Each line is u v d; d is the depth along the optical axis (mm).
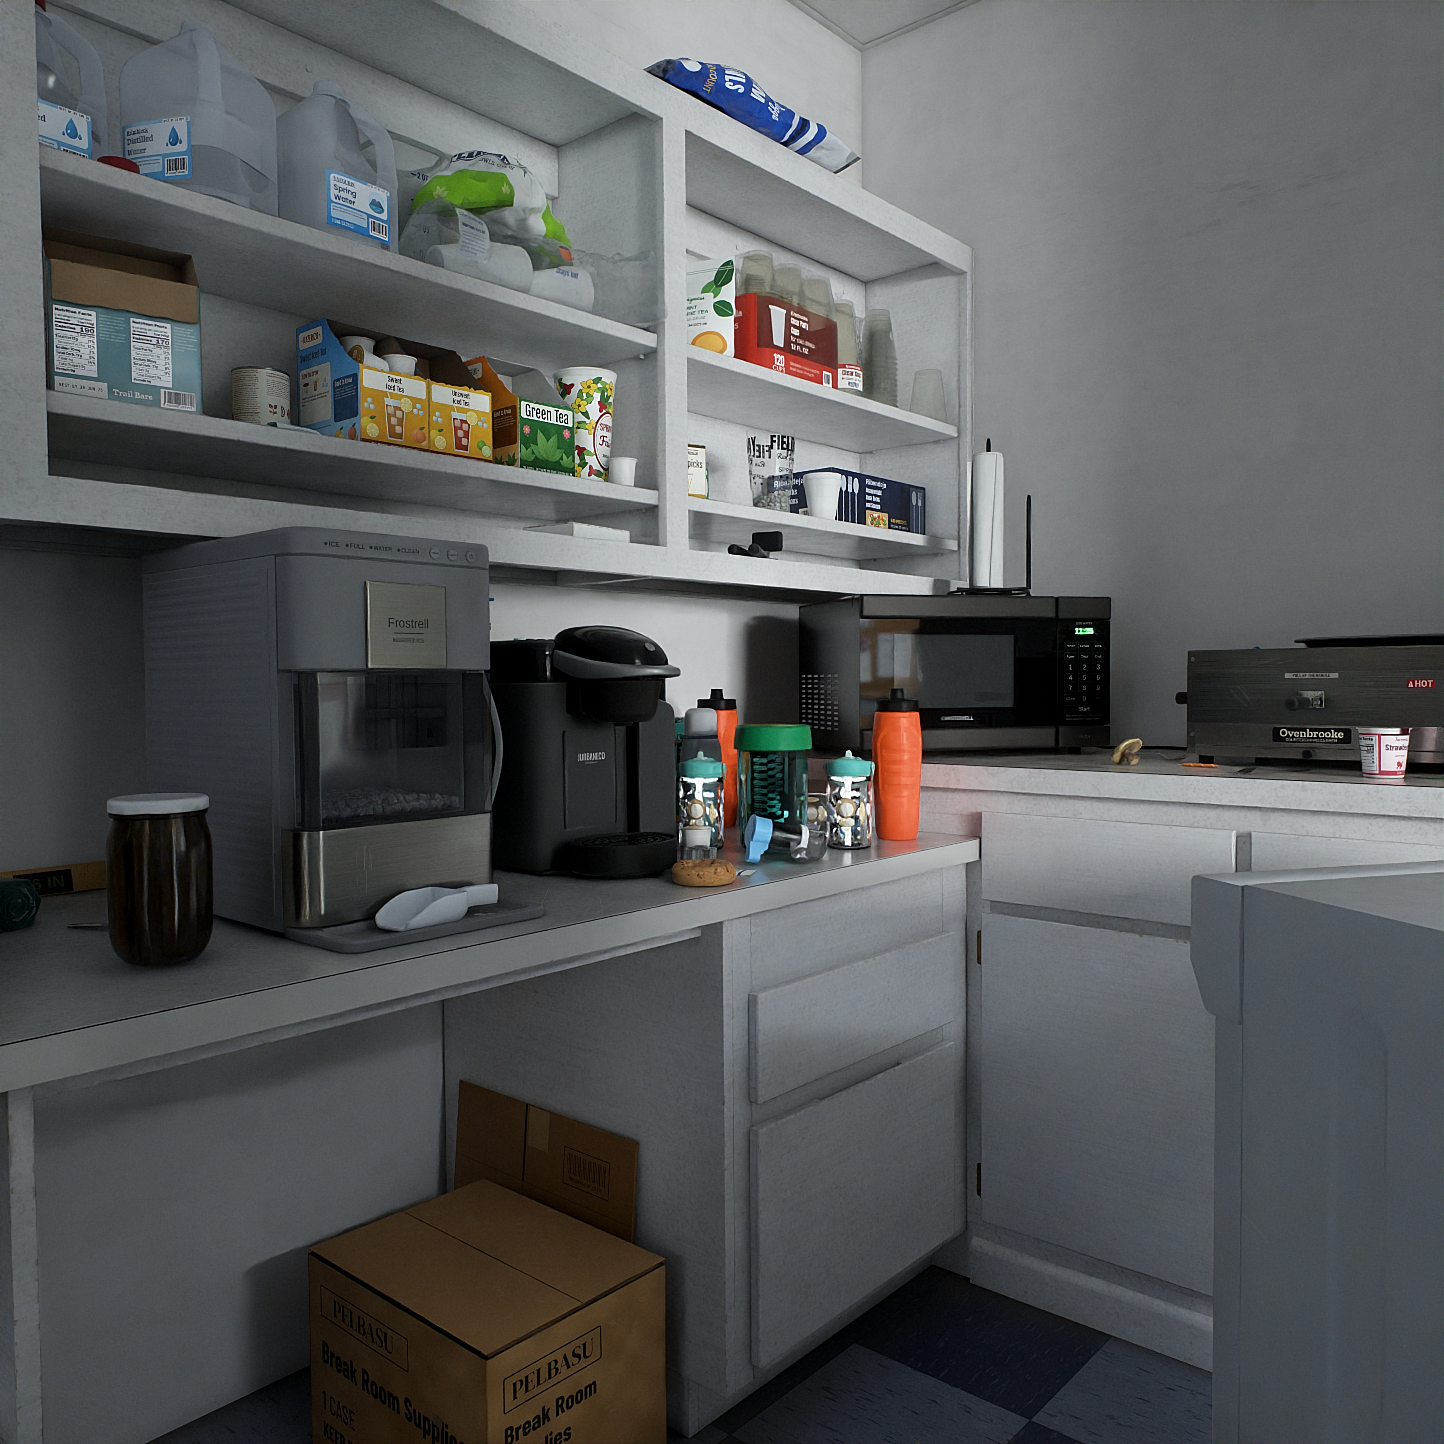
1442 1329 867
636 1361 1560
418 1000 1266
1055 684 2265
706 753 2015
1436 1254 871
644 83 1903
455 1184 1963
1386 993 911
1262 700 1914
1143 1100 1854
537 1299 1494
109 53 1573
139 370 1359
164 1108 1662
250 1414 1715
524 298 1755
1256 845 1729
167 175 1420
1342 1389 965
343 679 1486
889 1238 1867
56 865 1550
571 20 2185
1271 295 2281
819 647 2374
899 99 2813
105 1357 1609
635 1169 1695
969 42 2687
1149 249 2433
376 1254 1615
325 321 1642
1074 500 2558
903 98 2806
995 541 2442
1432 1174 873
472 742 1450
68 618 1555
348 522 1520
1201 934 1113
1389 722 1796
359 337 1713
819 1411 1713
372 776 1520
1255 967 1050
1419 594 2133
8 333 1222
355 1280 1693
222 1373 1734
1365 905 958
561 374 1932
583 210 2095
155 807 1110
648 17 2334
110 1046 962
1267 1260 1042
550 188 2122
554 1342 1451
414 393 1658
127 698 1614
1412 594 2140
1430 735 1764
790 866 1733
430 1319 1449
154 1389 1660
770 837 1756
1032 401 2615
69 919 1378
